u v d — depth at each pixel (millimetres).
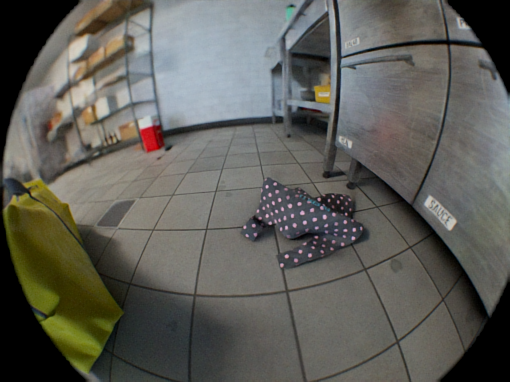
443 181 133
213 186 613
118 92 1219
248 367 132
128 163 1005
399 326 136
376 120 283
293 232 353
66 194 615
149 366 90
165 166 841
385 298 201
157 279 266
